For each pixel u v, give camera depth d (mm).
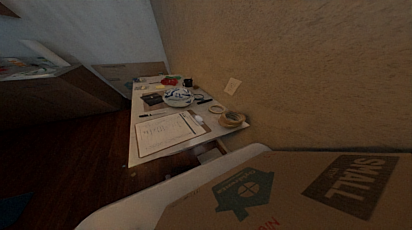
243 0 227
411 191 80
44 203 611
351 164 133
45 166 790
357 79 146
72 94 894
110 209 226
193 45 528
